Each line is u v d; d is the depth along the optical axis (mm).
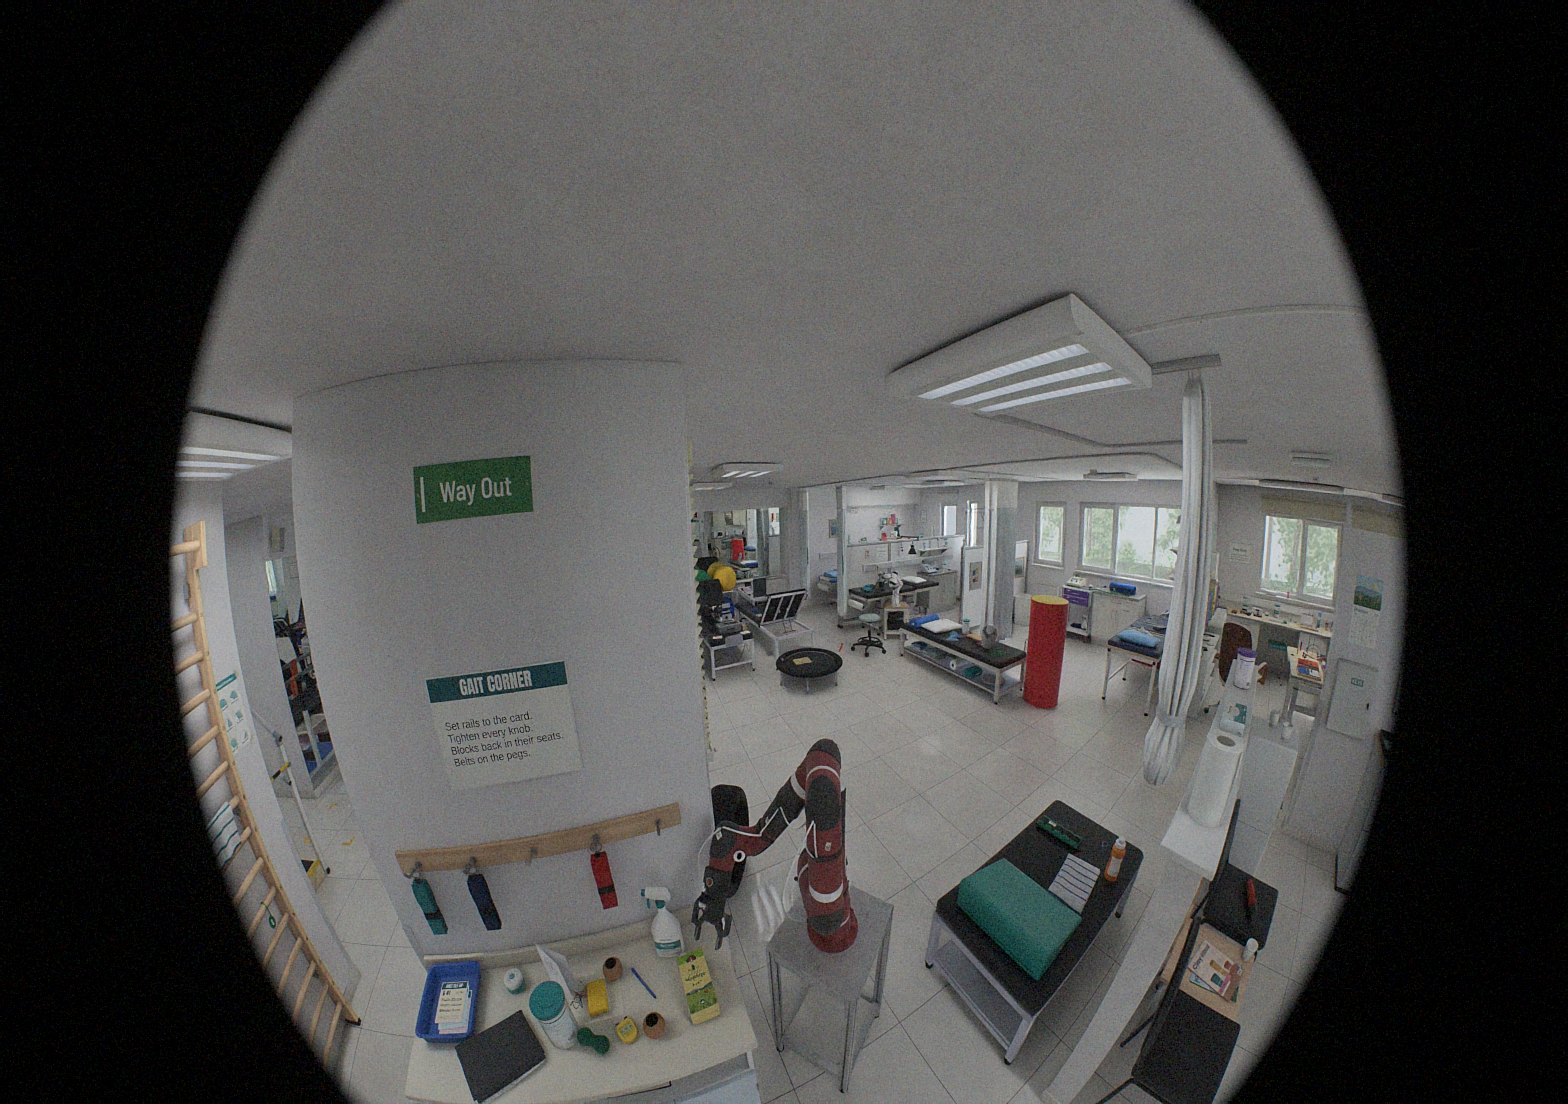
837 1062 1242
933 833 2538
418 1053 500
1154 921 682
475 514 826
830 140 352
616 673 1036
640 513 1022
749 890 2191
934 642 5152
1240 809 1208
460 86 181
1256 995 612
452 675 828
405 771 774
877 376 1215
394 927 1386
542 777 959
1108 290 565
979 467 4312
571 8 161
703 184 411
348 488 654
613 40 205
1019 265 558
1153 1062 577
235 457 453
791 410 1647
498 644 885
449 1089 459
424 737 800
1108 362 733
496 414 825
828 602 9385
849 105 304
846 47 238
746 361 1056
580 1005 858
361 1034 678
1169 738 832
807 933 1248
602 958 1027
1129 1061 829
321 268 269
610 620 1015
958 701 4376
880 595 6718
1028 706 4072
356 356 534
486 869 894
